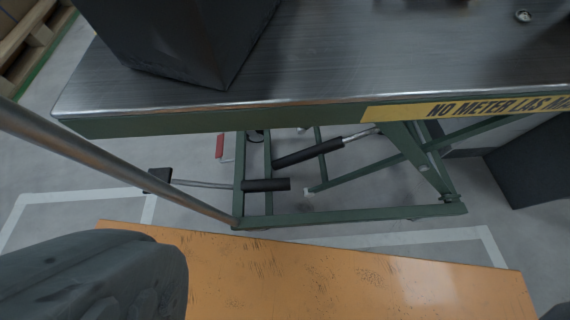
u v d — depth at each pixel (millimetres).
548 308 750
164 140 1106
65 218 921
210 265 252
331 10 234
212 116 183
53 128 219
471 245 850
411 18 225
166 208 936
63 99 176
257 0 184
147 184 341
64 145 229
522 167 865
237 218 726
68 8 1686
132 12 135
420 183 977
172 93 178
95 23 154
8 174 1024
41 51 1433
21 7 1404
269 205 771
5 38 1305
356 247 850
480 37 208
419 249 845
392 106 186
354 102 181
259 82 183
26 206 948
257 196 957
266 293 238
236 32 165
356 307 231
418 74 185
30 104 1237
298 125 204
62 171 1028
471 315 226
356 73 186
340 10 234
